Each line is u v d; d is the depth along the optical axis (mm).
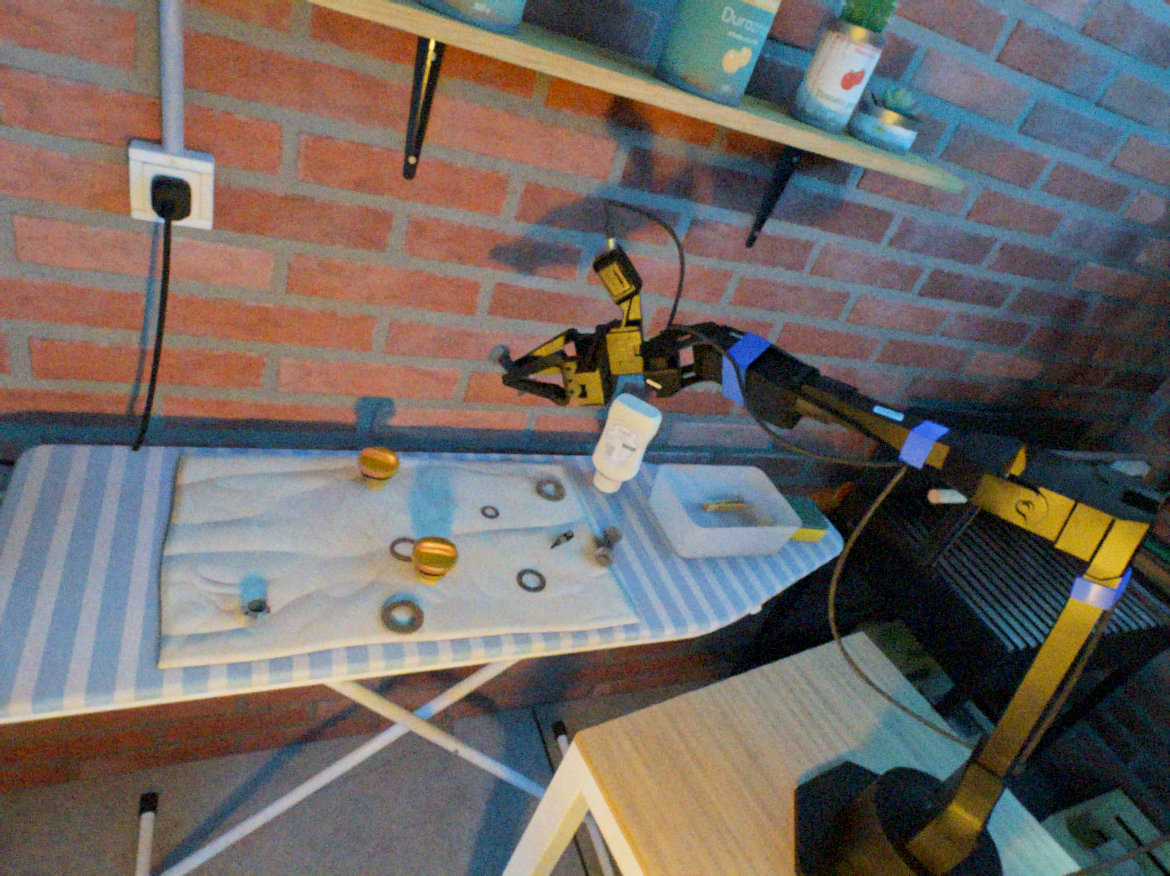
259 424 987
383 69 775
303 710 1412
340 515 850
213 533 770
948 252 1260
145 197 740
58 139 713
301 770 1442
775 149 1006
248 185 798
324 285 897
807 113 867
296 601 735
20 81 673
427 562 782
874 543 1475
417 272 931
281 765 1438
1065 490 506
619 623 850
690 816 686
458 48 787
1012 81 1083
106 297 817
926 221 1196
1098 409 1804
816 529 1105
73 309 813
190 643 662
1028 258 1346
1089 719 1968
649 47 860
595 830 1507
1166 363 1781
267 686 683
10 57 663
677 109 728
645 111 904
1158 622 1490
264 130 768
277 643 689
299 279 881
